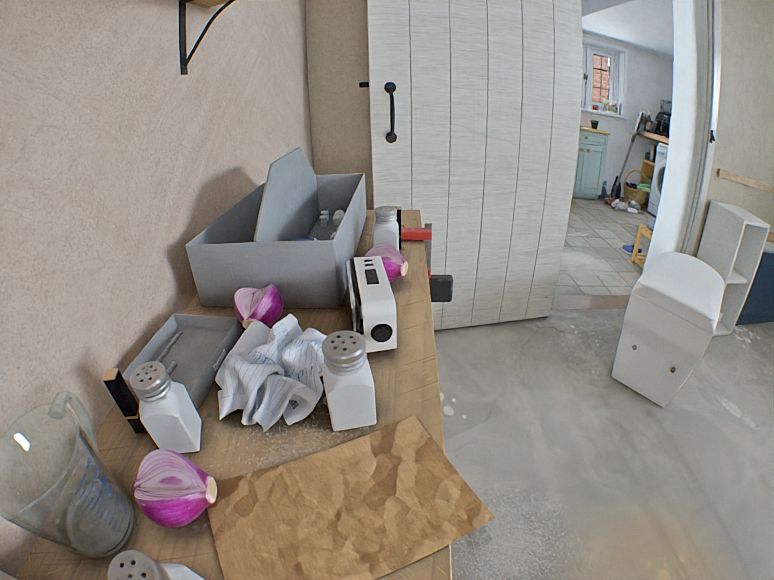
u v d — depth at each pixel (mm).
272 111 979
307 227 790
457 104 1211
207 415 362
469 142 1289
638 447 1026
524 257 1570
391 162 1295
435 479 298
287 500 278
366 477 302
